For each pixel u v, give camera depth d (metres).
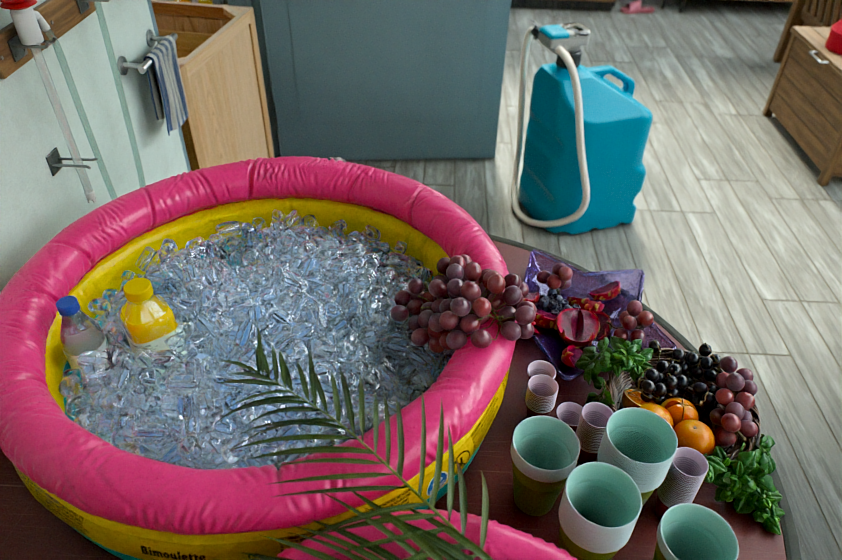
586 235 2.863
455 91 3.103
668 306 2.514
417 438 0.856
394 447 0.842
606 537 0.823
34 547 0.964
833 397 2.181
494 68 3.046
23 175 1.269
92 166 1.518
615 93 2.551
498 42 2.969
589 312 1.311
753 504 1.018
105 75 1.558
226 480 0.803
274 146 3.280
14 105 1.233
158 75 1.669
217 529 0.785
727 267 2.708
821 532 1.807
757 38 4.804
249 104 2.540
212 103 2.241
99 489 0.789
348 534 0.763
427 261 1.325
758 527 1.010
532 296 1.370
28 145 1.280
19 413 0.862
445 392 0.911
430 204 1.273
